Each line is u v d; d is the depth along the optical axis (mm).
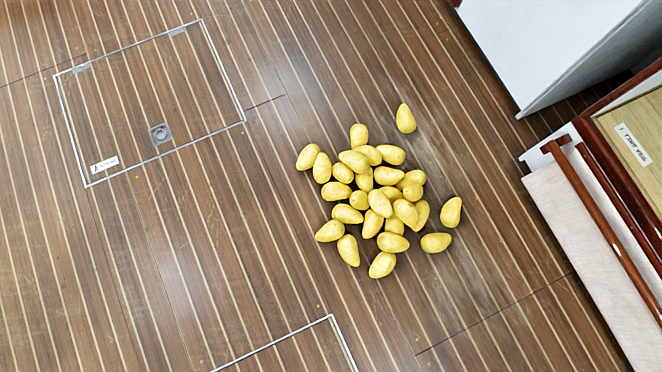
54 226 1299
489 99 1452
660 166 1006
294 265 1276
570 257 1193
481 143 1403
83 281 1251
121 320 1220
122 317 1223
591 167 1045
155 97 1436
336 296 1251
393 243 1197
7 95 1431
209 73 1466
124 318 1222
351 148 1390
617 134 1029
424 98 1449
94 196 1329
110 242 1287
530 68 1231
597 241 1065
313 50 1499
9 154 1367
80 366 1181
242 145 1388
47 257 1270
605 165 1003
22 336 1201
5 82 1446
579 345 1218
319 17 1541
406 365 1197
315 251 1289
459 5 1484
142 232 1298
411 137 1405
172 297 1242
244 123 1411
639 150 1017
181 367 1186
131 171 1356
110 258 1273
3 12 1534
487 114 1435
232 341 1209
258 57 1487
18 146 1376
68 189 1335
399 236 1215
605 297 1120
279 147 1388
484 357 1205
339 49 1502
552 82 1169
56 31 1510
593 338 1224
